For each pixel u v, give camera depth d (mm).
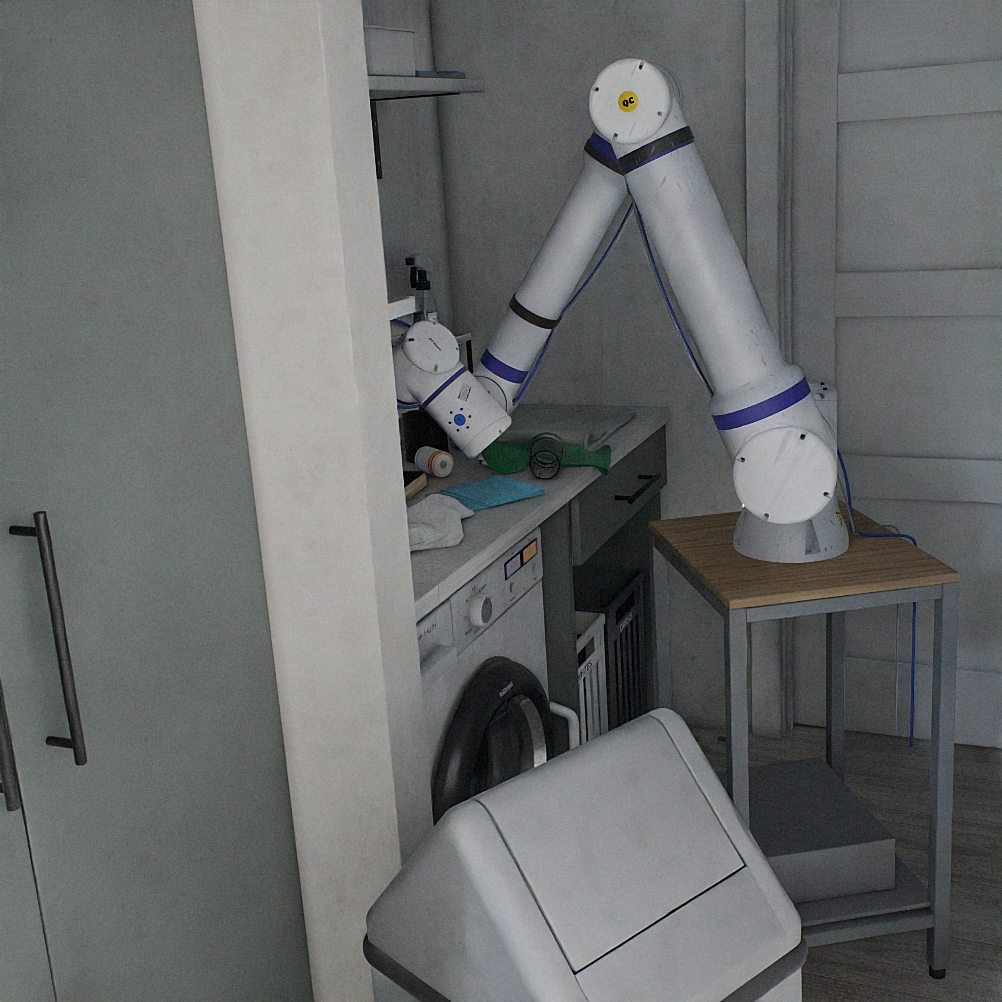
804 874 2284
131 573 1413
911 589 2098
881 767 3059
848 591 2077
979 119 2753
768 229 2895
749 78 2822
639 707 3053
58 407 1298
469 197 3169
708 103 2884
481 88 2800
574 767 1378
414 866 1355
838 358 3004
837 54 2813
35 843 1301
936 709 2176
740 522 2274
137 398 1407
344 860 1736
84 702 1355
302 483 1593
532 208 3113
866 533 2304
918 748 3139
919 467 2987
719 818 1433
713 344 1983
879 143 2842
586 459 2420
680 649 3284
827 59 2823
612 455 2492
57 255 1287
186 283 1476
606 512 2514
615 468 2552
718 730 3295
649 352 3098
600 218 2128
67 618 1325
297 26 1426
